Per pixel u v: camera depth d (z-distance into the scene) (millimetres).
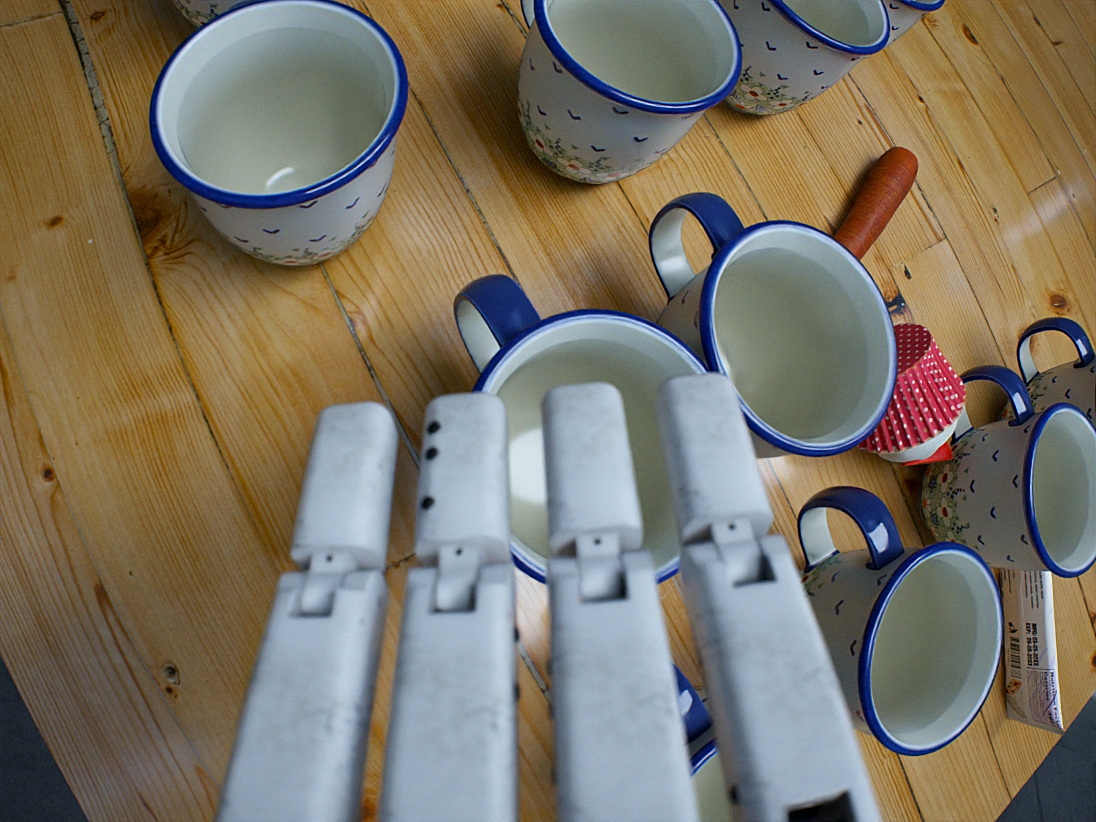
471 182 302
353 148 267
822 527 281
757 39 278
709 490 93
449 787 61
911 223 376
